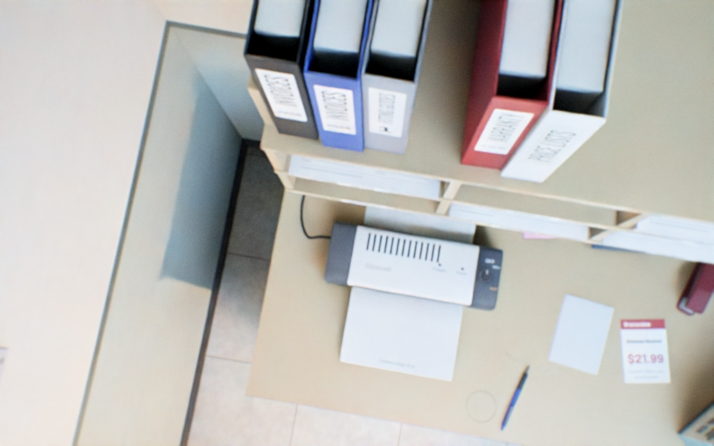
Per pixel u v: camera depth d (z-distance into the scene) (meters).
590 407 1.756
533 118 0.830
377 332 1.750
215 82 1.965
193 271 2.171
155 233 1.767
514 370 1.768
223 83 1.962
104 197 1.430
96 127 1.342
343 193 1.376
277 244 1.814
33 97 1.110
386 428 2.475
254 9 0.800
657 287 1.791
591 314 1.779
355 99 0.847
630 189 1.067
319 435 2.474
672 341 1.774
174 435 2.293
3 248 1.099
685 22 1.099
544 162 0.965
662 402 1.756
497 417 1.755
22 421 1.260
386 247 1.731
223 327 2.524
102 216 1.436
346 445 2.469
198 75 1.898
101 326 1.531
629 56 1.093
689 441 1.692
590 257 1.802
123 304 1.636
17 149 1.090
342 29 0.803
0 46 1.006
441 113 1.085
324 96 0.853
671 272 1.795
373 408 1.760
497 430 1.751
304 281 1.801
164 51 1.624
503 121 0.853
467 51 1.097
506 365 1.770
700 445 1.638
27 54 1.075
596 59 0.796
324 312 1.791
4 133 1.049
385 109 0.884
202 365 2.485
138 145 1.561
